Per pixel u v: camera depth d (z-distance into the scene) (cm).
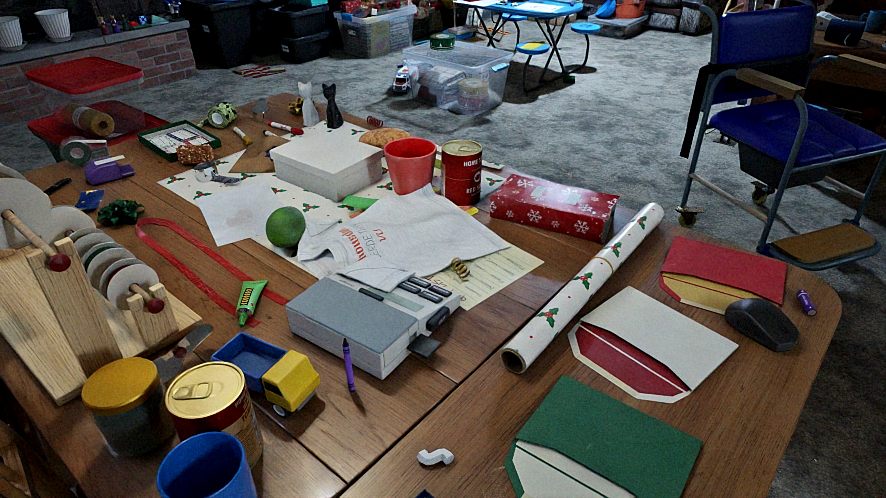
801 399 74.2
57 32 366.0
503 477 65.0
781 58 220.6
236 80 428.5
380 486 64.1
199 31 456.3
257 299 90.2
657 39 519.7
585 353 81.2
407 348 79.2
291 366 70.6
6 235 76.4
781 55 222.4
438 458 66.0
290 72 444.6
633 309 88.5
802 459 153.9
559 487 63.8
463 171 111.8
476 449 68.1
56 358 79.2
